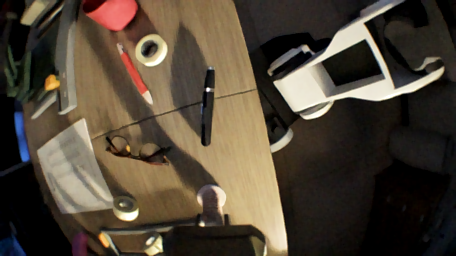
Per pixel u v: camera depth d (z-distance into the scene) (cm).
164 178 29.3
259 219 33.0
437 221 50.1
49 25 16.9
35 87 18.2
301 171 116.8
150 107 27.0
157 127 27.7
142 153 28.1
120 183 28.3
